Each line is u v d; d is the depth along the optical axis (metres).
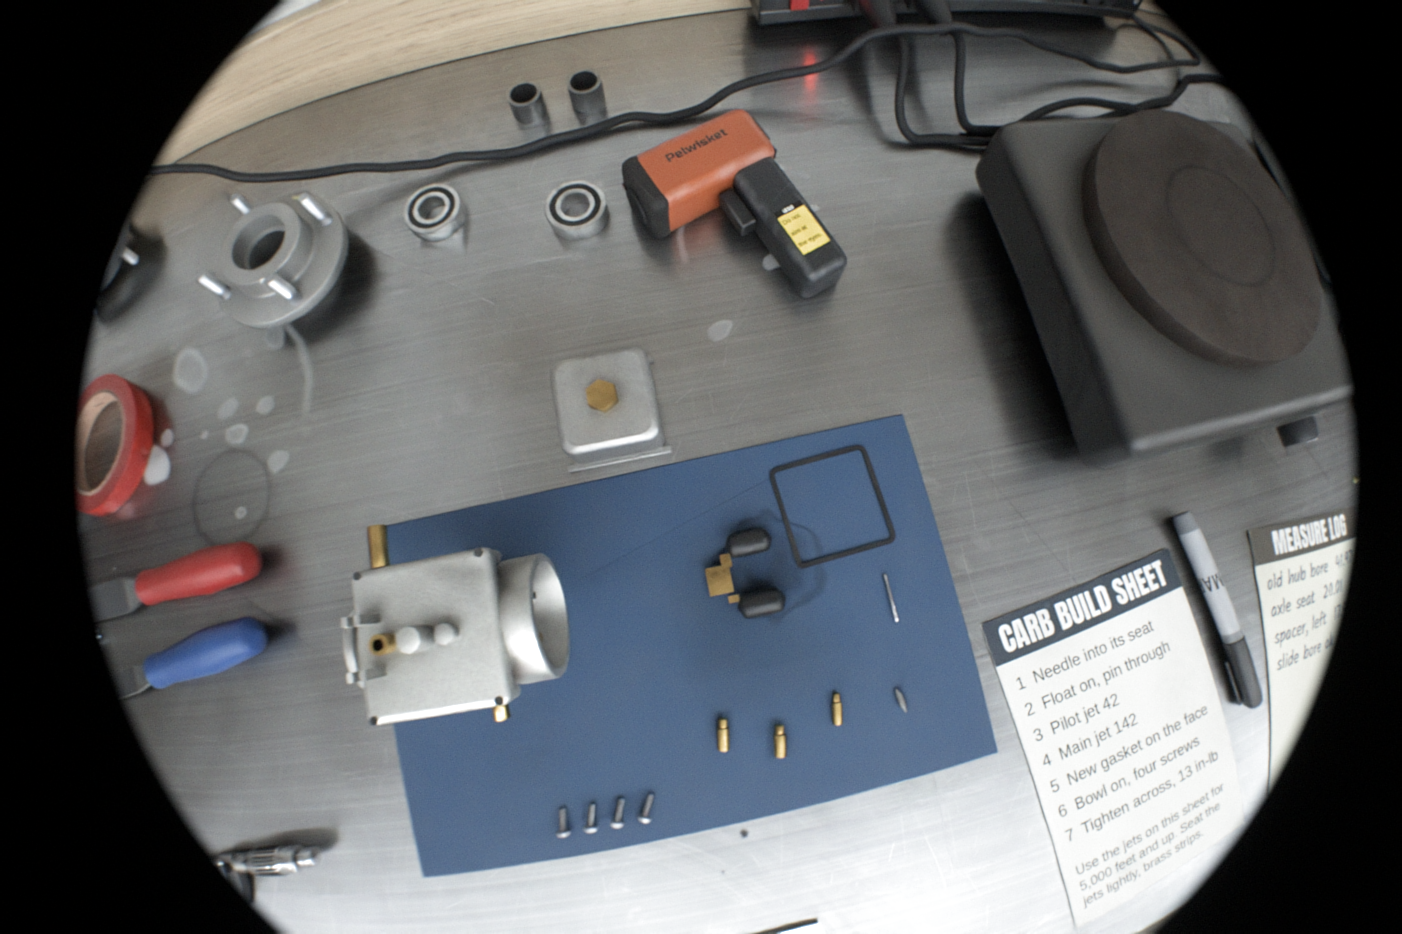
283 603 0.320
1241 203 0.296
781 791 0.297
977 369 0.353
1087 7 0.404
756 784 0.298
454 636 0.216
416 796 0.295
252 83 0.363
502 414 0.346
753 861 0.292
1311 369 0.290
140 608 0.317
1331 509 0.333
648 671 0.311
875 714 0.306
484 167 0.386
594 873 0.290
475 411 0.346
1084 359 0.303
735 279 0.366
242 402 0.348
